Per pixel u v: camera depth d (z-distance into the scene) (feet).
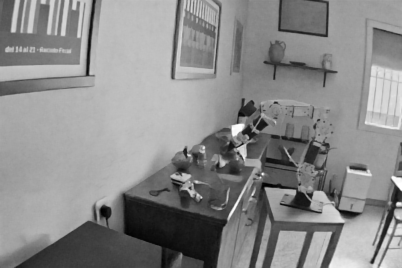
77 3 2.521
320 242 7.624
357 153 10.065
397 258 6.237
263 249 7.333
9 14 1.783
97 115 3.256
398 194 5.688
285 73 10.596
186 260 3.467
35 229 2.432
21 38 1.976
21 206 2.251
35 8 2.034
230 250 4.703
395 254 6.466
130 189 4.064
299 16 9.991
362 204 9.052
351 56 9.575
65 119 2.747
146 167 4.641
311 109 3.891
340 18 9.453
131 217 4.041
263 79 10.928
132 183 4.268
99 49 3.080
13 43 1.907
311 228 3.705
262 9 10.449
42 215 2.531
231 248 4.775
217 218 3.502
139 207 3.957
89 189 3.273
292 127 10.840
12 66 1.952
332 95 10.098
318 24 9.793
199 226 3.679
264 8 10.415
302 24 10.011
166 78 4.863
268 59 10.729
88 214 3.292
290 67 10.491
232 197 4.108
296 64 9.877
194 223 3.697
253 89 11.127
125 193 3.929
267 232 8.239
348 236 7.858
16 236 2.177
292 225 3.722
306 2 9.784
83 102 2.981
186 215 3.671
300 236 8.002
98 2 2.769
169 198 3.914
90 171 3.259
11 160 2.115
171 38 4.791
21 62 2.037
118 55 3.454
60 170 2.758
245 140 4.143
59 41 2.420
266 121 4.094
